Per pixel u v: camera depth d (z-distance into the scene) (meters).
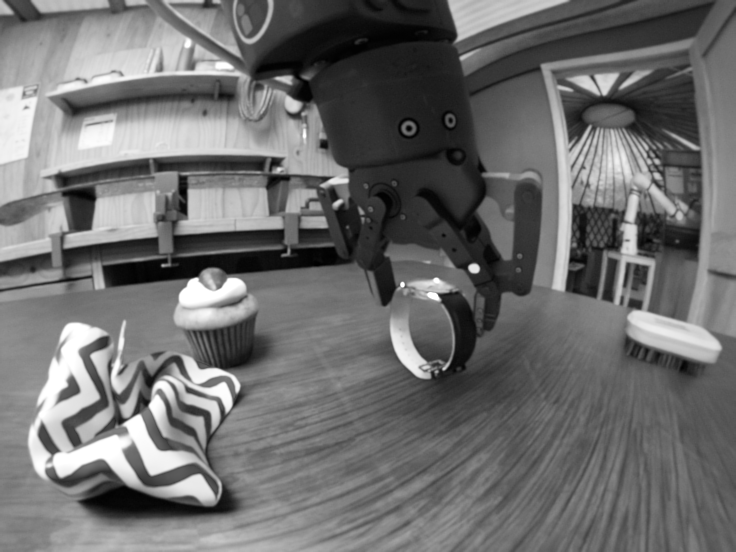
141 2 0.541
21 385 0.078
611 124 2.803
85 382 0.065
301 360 0.203
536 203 0.081
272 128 1.167
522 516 0.056
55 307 0.261
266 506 0.075
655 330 0.115
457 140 0.086
